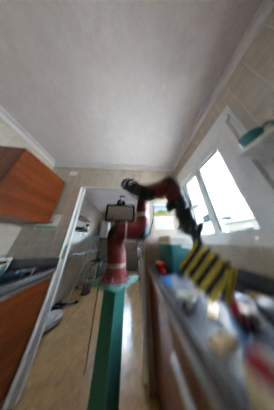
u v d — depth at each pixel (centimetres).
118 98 92.8
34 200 104.5
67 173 161.9
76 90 89.1
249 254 62.5
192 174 126.4
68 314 154.5
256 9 64.7
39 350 109.9
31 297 84.5
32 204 102.7
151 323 93.4
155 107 98.6
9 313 71.6
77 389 82.9
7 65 80.9
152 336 90.3
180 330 38.0
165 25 65.6
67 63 77.5
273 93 56.1
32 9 64.1
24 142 124.9
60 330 129.4
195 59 75.7
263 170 54.8
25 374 83.4
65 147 139.9
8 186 84.3
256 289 58.4
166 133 121.3
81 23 65.6
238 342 29.0
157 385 74.4
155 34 67.7
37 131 121.4
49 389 84.4
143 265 115.6
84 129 117.6
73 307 169.3
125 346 108.5
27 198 98.0
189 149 128.7
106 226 386.7
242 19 66.2
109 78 82.6
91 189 161.0
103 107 98.8
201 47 72.0
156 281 70.5
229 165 76.1
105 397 41.0
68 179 156.9
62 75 82.4
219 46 72.3
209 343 27.7
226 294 33.6
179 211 40.2
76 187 151.4
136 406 75.1
